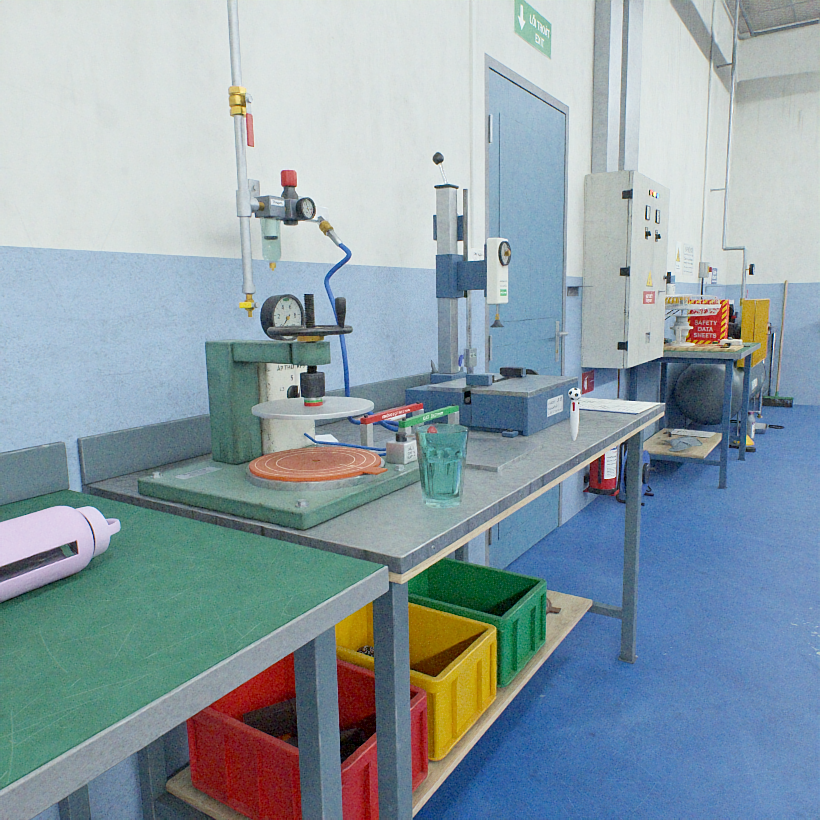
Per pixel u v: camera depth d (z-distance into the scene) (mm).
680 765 1739
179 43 1410
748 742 1823
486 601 2065
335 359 1912
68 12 1213
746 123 7201
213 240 1521
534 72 2892
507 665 1789
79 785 526
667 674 2158
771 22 6839
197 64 1451
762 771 1712
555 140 3151
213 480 1185
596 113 3518
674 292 5021
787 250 7166
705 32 5702
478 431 1733
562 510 3584
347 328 1158
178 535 995
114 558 909
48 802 506
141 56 1339
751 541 3302
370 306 2032
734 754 1777
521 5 2732
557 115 3149
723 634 2405
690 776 1699
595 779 1695
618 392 4282
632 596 2194
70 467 1277
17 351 1181
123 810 1430
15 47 1142
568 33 3179
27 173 1173
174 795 1469
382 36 1987
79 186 1253
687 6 5103
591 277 3556
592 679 2138
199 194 1480
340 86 1846
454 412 1609
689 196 5639
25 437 1203
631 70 3763
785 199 7109
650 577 2903
